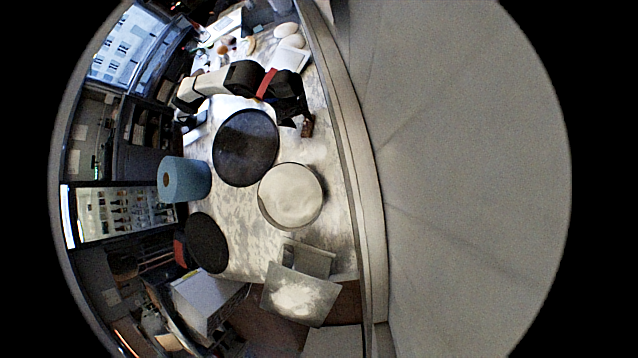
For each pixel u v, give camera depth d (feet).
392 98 0.364
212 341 4.178
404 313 0.448
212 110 2.113
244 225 1.994
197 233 2.194
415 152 0.325
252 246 1.978
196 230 2.197
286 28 1.736
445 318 0.172
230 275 2.081
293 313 1.139
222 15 2.217
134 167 3.522
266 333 5.325
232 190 2.024
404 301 0.467
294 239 1.859
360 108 0.770
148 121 4.750
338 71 0.784
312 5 0.802
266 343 5.372
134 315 1.887
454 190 0.197
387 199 0.669
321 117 1.779
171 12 2.209
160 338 2.396
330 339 3.791
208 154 2.114
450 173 0.202
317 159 1.795
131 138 3.494
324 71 0.798
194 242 2.222
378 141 0.630
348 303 4.612
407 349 0.321
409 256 0.441
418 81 0.216
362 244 0.772
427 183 0.293
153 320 2.879
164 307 2.949
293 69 1.754
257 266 1.971
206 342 3.852
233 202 2.021
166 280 3.674
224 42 2.006
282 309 1.159
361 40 0.391
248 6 1.917
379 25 0.240
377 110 0.527
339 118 0.788
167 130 5.354
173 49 3.532
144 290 3.313
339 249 1.757
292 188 1.524
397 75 0.285
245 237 1.996
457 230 0.191
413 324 0.335
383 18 0.202
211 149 2.099
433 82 0.175
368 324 0.756
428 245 0.306
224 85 0.885
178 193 1.532
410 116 0.301
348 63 0.703
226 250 2.069
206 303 2.955
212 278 3.954
